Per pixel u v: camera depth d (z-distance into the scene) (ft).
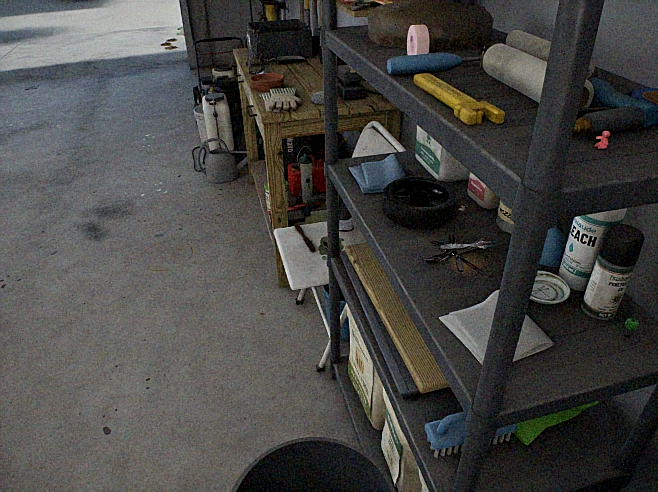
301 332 7.184
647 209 3.119
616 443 3.710
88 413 6.055
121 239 9.352
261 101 6.867
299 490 4.388
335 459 4.179
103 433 5.813
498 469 3.257
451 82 2.735
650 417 2.876
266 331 7.217
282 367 6.639
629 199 1.784
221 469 5.414
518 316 1.967
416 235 3.667
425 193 3.913
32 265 8.711
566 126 1.522
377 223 3.822
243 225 9.663
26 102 16.826
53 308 7.726
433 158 4.368
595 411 3.907
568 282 3.107
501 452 3.359
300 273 5.962
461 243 3.567
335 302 5.683
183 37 25.043
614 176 1.752
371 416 5.335
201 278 8.295
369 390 5.207
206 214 10.050
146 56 21.811
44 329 7.327
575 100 1.480
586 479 3.167
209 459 5.518
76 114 15.517
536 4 3.832
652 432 2.924
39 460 5.508
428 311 2.980
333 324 5.877
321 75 7.887
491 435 2.393
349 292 4.835
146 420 5.964
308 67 8.318
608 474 3.188
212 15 19.004
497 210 3.946
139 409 6.101
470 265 3.330
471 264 3.339
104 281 8.282
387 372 3.989
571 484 3.144
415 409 3.684
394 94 2.776
